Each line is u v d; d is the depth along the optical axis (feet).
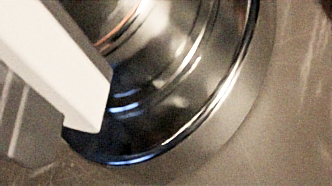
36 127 0.234
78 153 0.329
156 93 0.306
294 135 0.304
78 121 0.258
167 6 0.287
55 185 0.369
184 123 0.300
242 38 0.299
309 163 0.296
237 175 0.313
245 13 0.302
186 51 0.304
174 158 0.309
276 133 0.310
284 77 0.317
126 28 0.277
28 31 0.194
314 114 0.302
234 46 0.299
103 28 0.265
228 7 0.308
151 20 0.283
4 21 0.180
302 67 0.313
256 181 0.307
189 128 0.299
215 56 0.303
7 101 0.211
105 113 0.321
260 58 0.312
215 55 0.303
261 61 0.313
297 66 0.315
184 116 0.301
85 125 0.261
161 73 0.307
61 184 0.367
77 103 0.236
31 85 0.225
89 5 0.271
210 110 0.297
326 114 0.299
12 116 0.216
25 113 0.224
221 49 0.303
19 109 0.222
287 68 0.317
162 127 0.306
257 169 0.309
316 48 0.313
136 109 0.312
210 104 0.297
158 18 0.285
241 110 0.313
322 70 0.307
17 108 0.219
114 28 0.268
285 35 0.324
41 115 0.236
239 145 0.318
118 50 0.284
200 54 0.308
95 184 0.355
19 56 0.193
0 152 0.215
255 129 0.316
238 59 0.297
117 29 0.277
